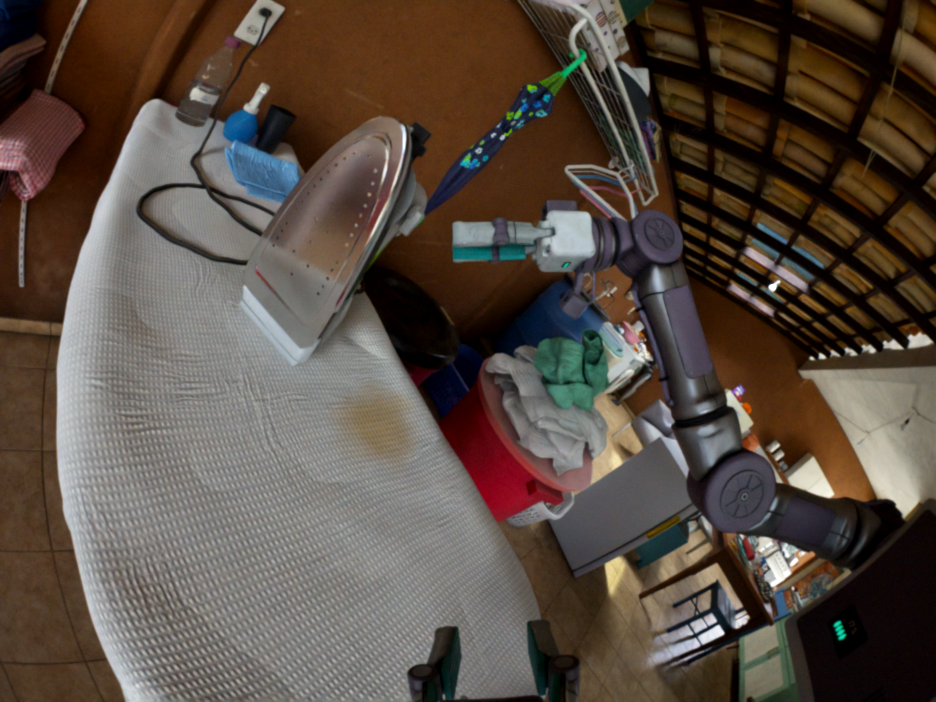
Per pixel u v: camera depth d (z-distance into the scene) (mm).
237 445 269
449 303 2027
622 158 1615
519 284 2279
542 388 1060
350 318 518
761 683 1400
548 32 880
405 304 1334
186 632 137
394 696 192
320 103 825
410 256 1557
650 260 366
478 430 1093
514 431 1025
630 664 1477
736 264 3087
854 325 1972
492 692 238
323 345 440
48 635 236
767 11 545
